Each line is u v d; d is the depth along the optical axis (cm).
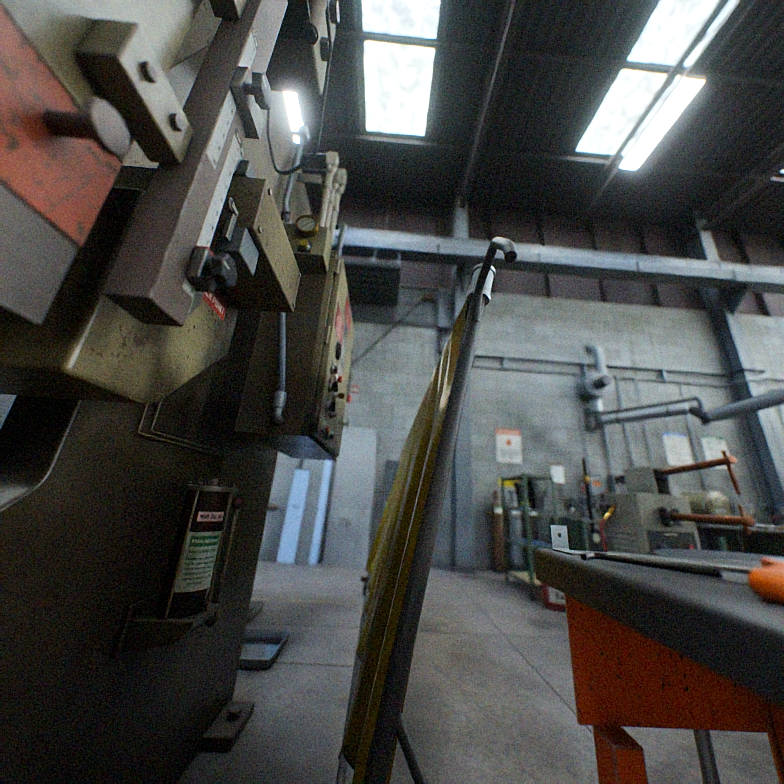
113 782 74.4
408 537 66.3
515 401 548.9
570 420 543.0
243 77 44.0
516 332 594.3
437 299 603.2
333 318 112.6
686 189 642.3
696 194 651.3
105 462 65.9
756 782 115.1
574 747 126.4
